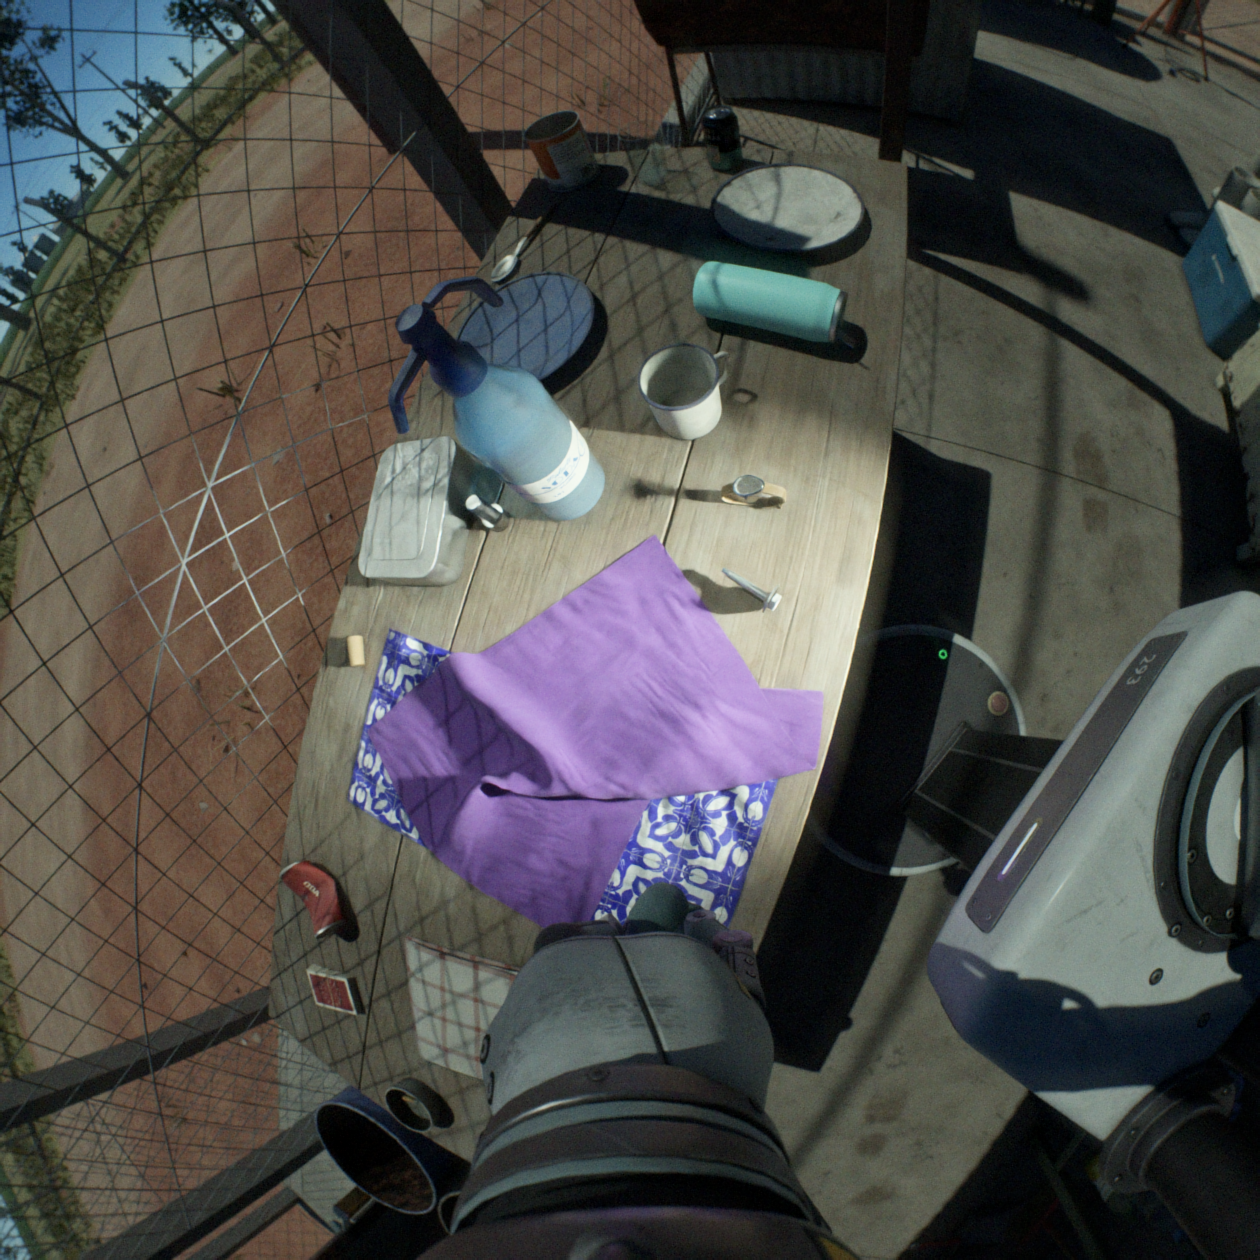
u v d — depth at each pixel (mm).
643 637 545
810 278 574
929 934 990
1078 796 173
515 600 596
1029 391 1148
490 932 529
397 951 555
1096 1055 122
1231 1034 93
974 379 1200
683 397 584
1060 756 211
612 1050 76
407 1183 773
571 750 522
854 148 1451
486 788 535
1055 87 1253
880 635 948
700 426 545
